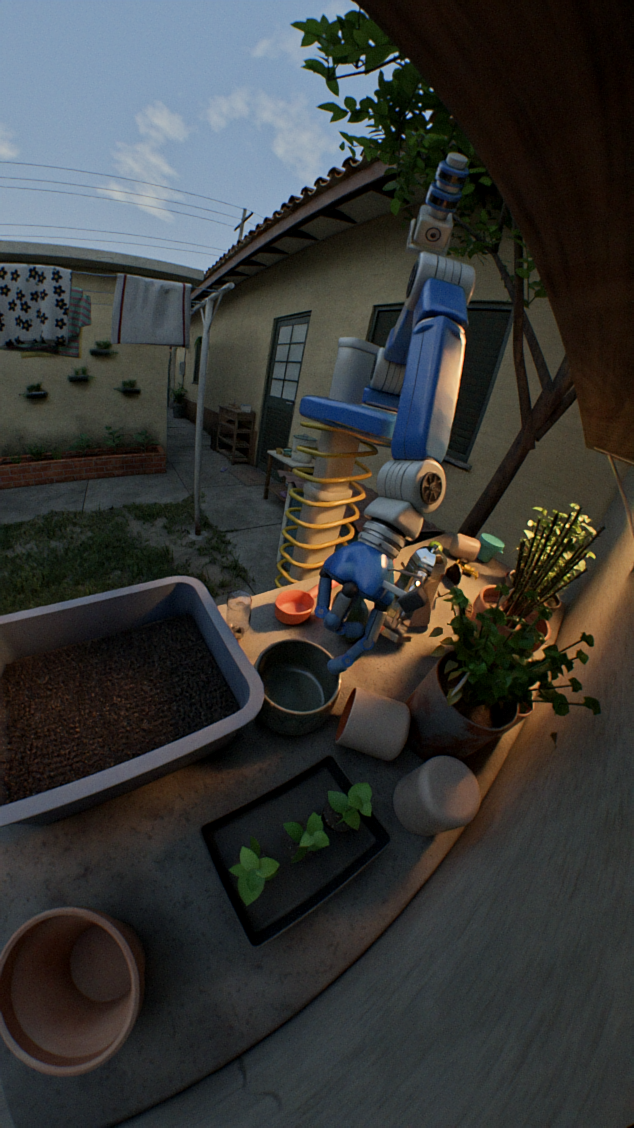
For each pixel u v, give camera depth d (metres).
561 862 0.093
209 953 0.111
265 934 0.126
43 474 2.409
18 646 0.254
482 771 0.293
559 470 1.180
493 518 1.534
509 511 1.445
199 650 0.344
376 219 1.638
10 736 0.178
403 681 0.426
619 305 0.051
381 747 0.276
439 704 0.282
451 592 0.276
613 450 0.324
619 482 0.346
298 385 2.908
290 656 0.399
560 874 0.085
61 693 0.242
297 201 1.532
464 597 0.296
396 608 0.474
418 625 0.465
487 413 1.444
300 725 0.291
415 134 0.724
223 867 0.177
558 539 0.355
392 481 0.341
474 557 0.812
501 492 1.013
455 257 1.301
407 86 0.280
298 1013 0.080
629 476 0.817
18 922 0.081
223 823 0.213
